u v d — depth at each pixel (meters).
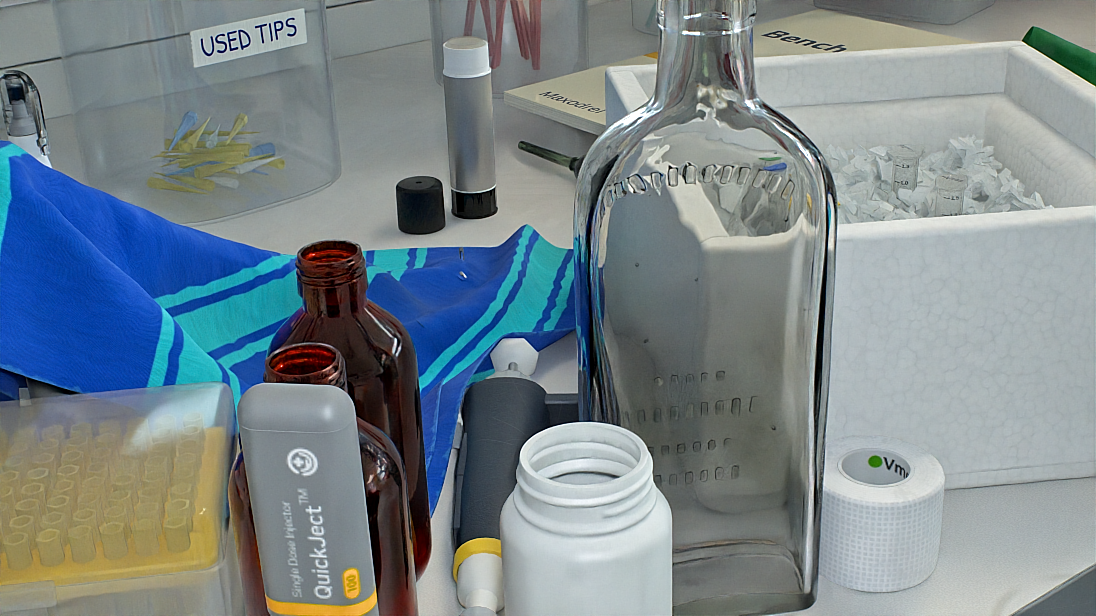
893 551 0.457
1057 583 0.467
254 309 0.579
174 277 0.543
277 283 0.587
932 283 0.479
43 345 0.476
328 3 1.074
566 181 0.829
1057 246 0.478
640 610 0.383
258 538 0.336
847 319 0.482
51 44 0.961
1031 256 0.479
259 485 0.327
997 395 0.501
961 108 0.669
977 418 0.504
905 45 0.963
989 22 1.124
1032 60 0.648
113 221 0.520
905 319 0.484
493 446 0.511
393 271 0.671
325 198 0.817
